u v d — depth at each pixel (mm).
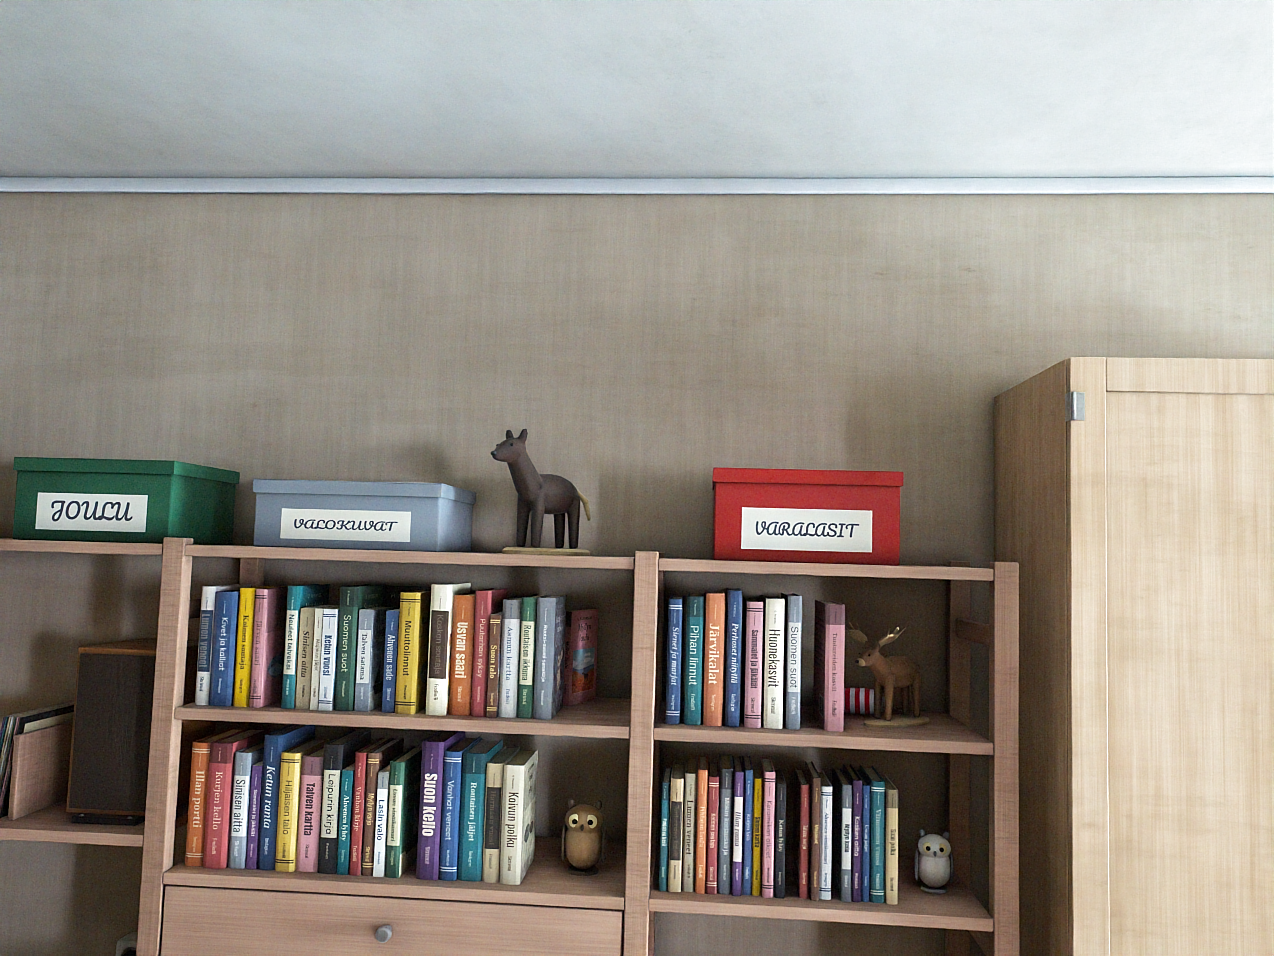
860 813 1625
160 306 2089
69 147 1955
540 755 1957
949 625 1878
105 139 1910
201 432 2061
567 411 2005
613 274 2019
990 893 1579
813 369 1973
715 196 2014
